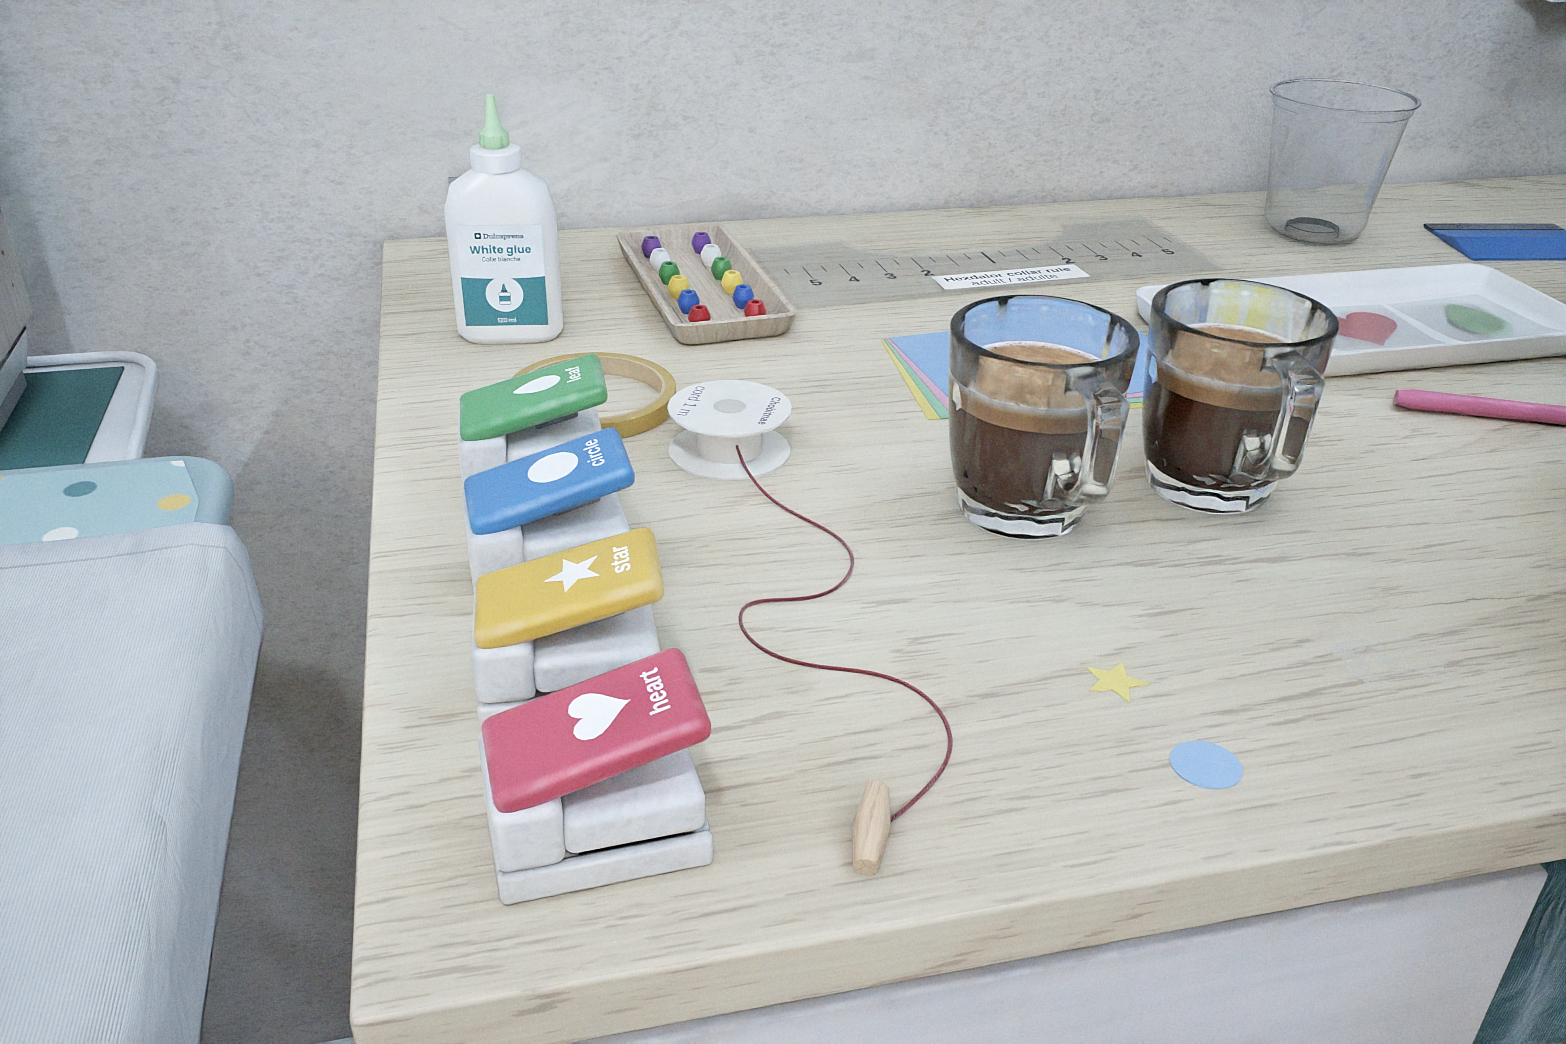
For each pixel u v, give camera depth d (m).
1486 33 1.025
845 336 0.776
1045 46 0.947
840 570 0.560
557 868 0.396
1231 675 0.503
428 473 0.624
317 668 1.068
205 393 0.932
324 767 1.120
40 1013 0.402
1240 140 1.022
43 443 0.752
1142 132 0.999
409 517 0.589
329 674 1.074
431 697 0.481
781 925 0.394
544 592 0.457
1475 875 0.483
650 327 0.781
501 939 0.387
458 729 0.467
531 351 0.747
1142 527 0.596
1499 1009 0.619
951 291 0.841
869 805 0.422
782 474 0.631
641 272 0.814
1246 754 0.464
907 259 0.890
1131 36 0.958
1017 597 0.545
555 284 0.744
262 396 0.942
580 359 0.604
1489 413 0.694
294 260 0.899
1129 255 0.898
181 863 0.474
